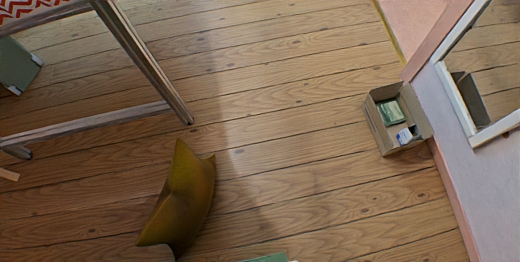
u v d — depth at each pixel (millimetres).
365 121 1445
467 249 1192
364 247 1219
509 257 949
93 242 1233
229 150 1396
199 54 1616
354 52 1607
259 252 1218
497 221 1001
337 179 1335
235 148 1400
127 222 1269
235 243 1234
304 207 1289
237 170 1358
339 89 1518
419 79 1378
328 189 1318
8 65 1388
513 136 876
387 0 1757
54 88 1550
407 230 1241
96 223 1266
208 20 1710
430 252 1201
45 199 1307
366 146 1395
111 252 1218
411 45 1623
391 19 1697
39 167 1370
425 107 1374
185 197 1022
